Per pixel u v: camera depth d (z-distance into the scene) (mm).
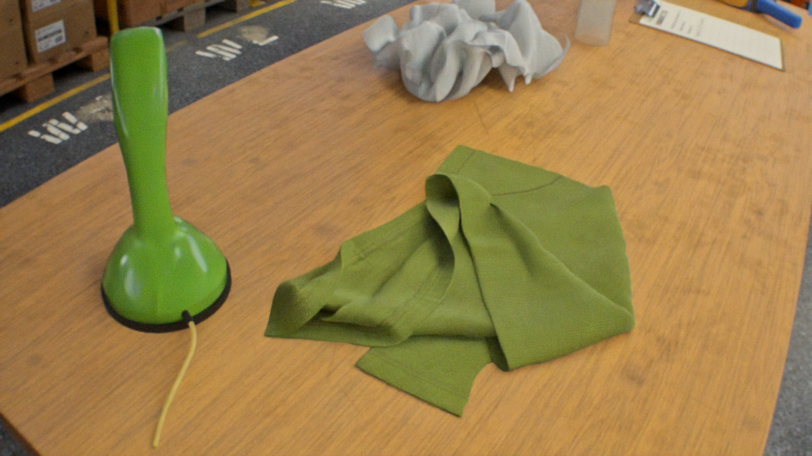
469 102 907
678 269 655
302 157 764
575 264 639
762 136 923
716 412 509
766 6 1431
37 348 501
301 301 538
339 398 500
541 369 539
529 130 858
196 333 538
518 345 538
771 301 625
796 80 1140
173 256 529
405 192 724
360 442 469
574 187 754
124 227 638
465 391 512
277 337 543
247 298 577
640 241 688
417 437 477
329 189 718
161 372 501
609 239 663
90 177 702
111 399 473
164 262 525
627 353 559
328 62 979
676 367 548
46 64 2631
